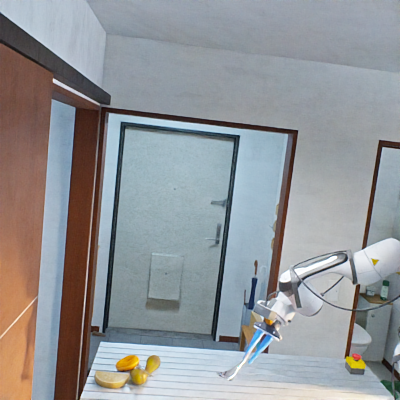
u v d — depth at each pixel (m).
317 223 2.421
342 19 1.580
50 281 2.350
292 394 1.785
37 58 1.053
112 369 1.820
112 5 1.726
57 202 2.299
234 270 4.184
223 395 1.721
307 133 2.352
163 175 4.143
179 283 4.219
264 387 1.821
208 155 4.151
